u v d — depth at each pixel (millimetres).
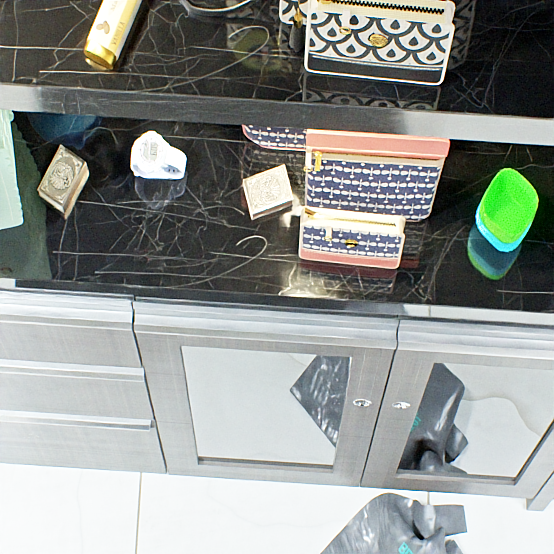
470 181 1894
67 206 1873
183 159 1863
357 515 2732
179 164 1853
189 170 1893
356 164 1757
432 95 1384
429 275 1856
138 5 1396
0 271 1849
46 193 1861
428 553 2641
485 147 1908
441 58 1344
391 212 1853
